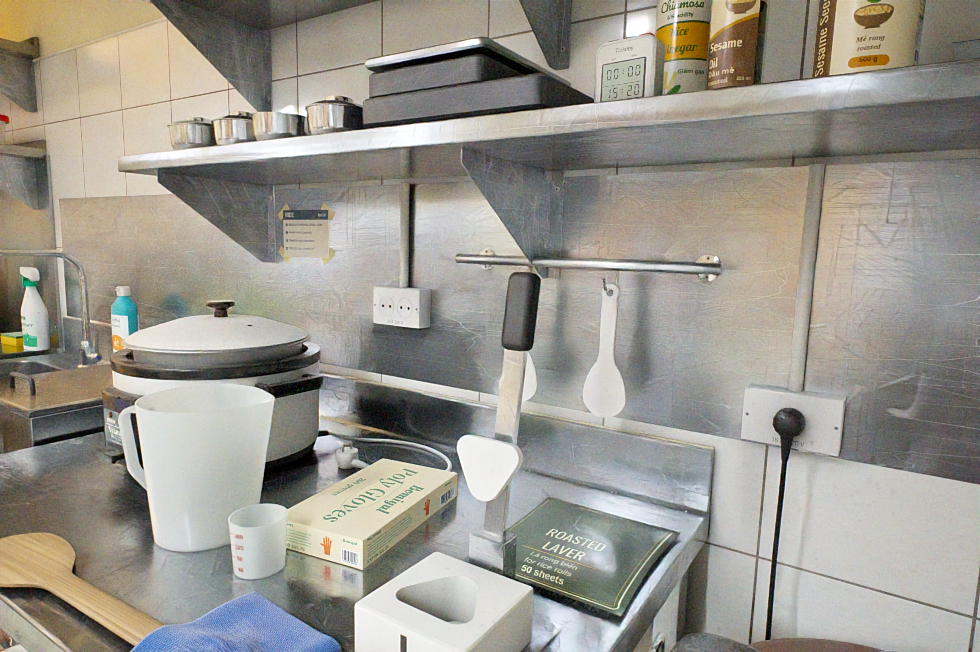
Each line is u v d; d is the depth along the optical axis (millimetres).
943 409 760
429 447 1173
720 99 589
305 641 591
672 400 946
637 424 982
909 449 783
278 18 1298
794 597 877
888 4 573
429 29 1131
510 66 837
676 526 879
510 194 917
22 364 1913
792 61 813
